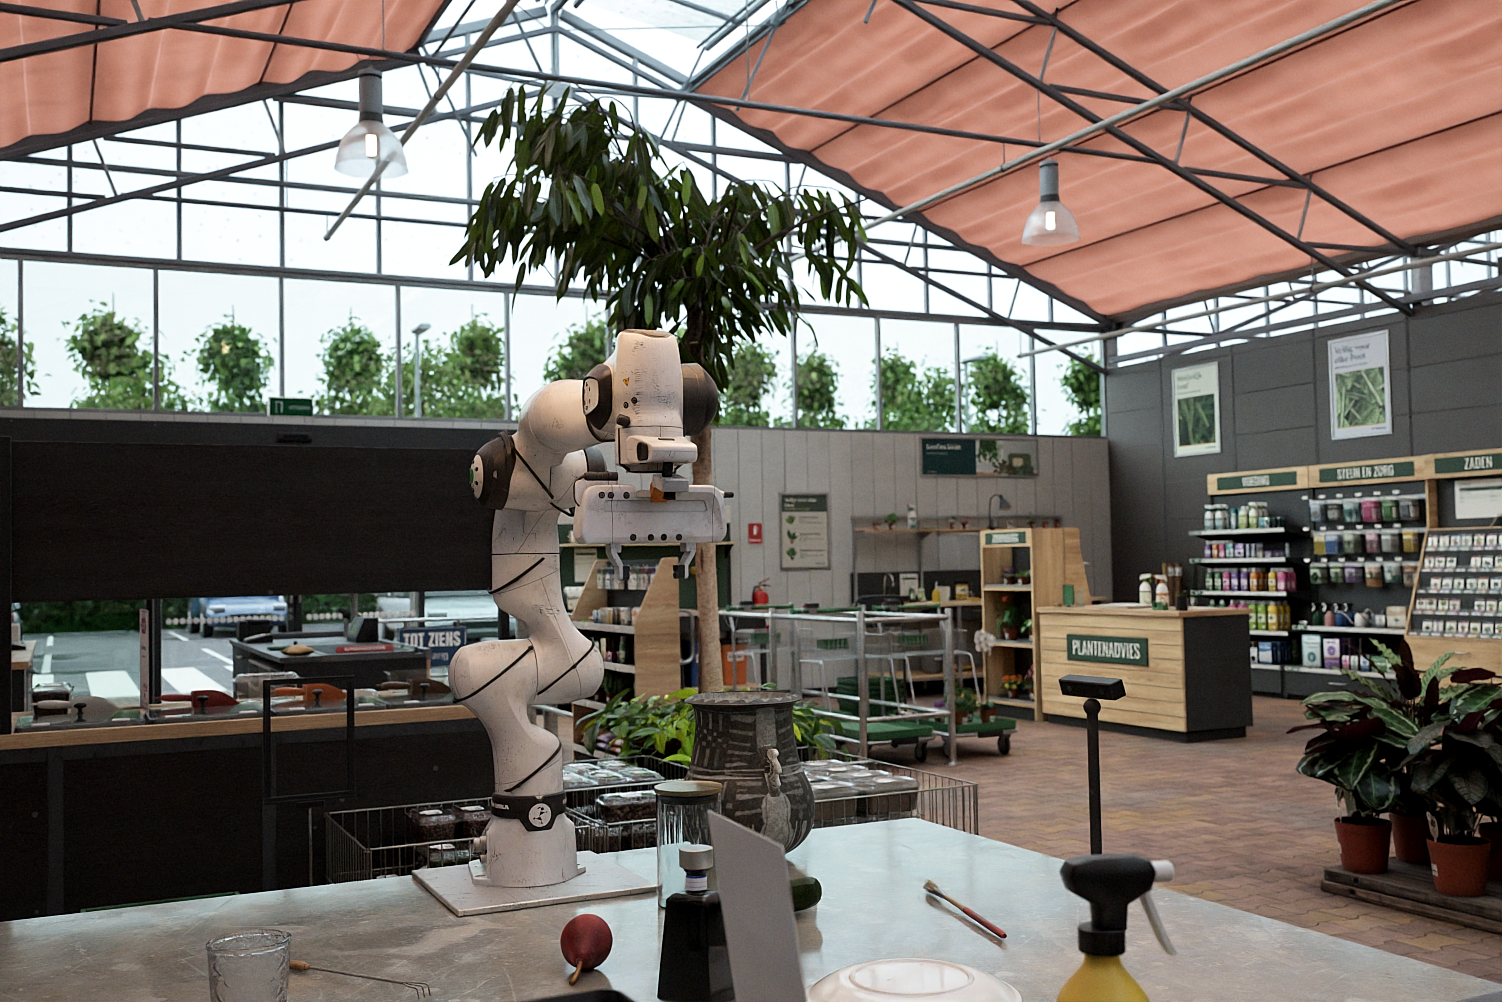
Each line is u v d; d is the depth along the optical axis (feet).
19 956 6.299
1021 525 48.890
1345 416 41.340
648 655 26.924
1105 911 3.301
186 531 13.167
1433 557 37.854
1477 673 17.446
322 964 6.072
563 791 7.531
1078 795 25.518
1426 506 38.386
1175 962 5.844
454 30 37.624
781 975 3.003
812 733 18.022
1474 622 36.121
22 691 22.114
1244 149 36.886
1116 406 50.320
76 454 12.787
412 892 7.394
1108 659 34.471
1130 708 33.822
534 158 16.984
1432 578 37.649
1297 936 6.202
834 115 31.290
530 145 18.303
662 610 27.090
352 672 24.344
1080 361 50.226
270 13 32.205
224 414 37.777
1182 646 32.291
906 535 46.807
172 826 12.903
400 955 6.189
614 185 17.123
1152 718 33.151
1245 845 20.857
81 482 12.795
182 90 35.969
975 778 27.735
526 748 7.383
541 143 16.873
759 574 44.348
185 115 37.344
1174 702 32.526
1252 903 17.397
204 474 13.258
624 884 7.328
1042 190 33.829
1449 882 16.427
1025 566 39.071
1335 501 40.937
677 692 19.509
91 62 32.238
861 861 7.932
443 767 14.016
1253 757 29.817
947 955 6.015
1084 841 21.389
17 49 24.170
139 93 35.227
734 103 30.223
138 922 6.873
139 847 12.774
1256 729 34.535
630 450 5.838
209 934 6.617
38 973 6.023
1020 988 5.534
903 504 46.808
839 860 7.970
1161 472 48.269
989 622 39.183
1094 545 50.261
